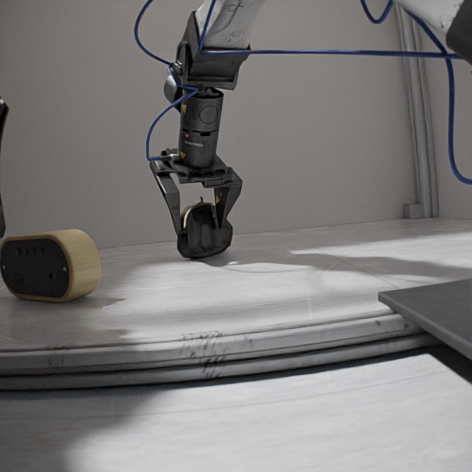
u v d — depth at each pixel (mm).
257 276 467
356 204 1002
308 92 964
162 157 594
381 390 176
